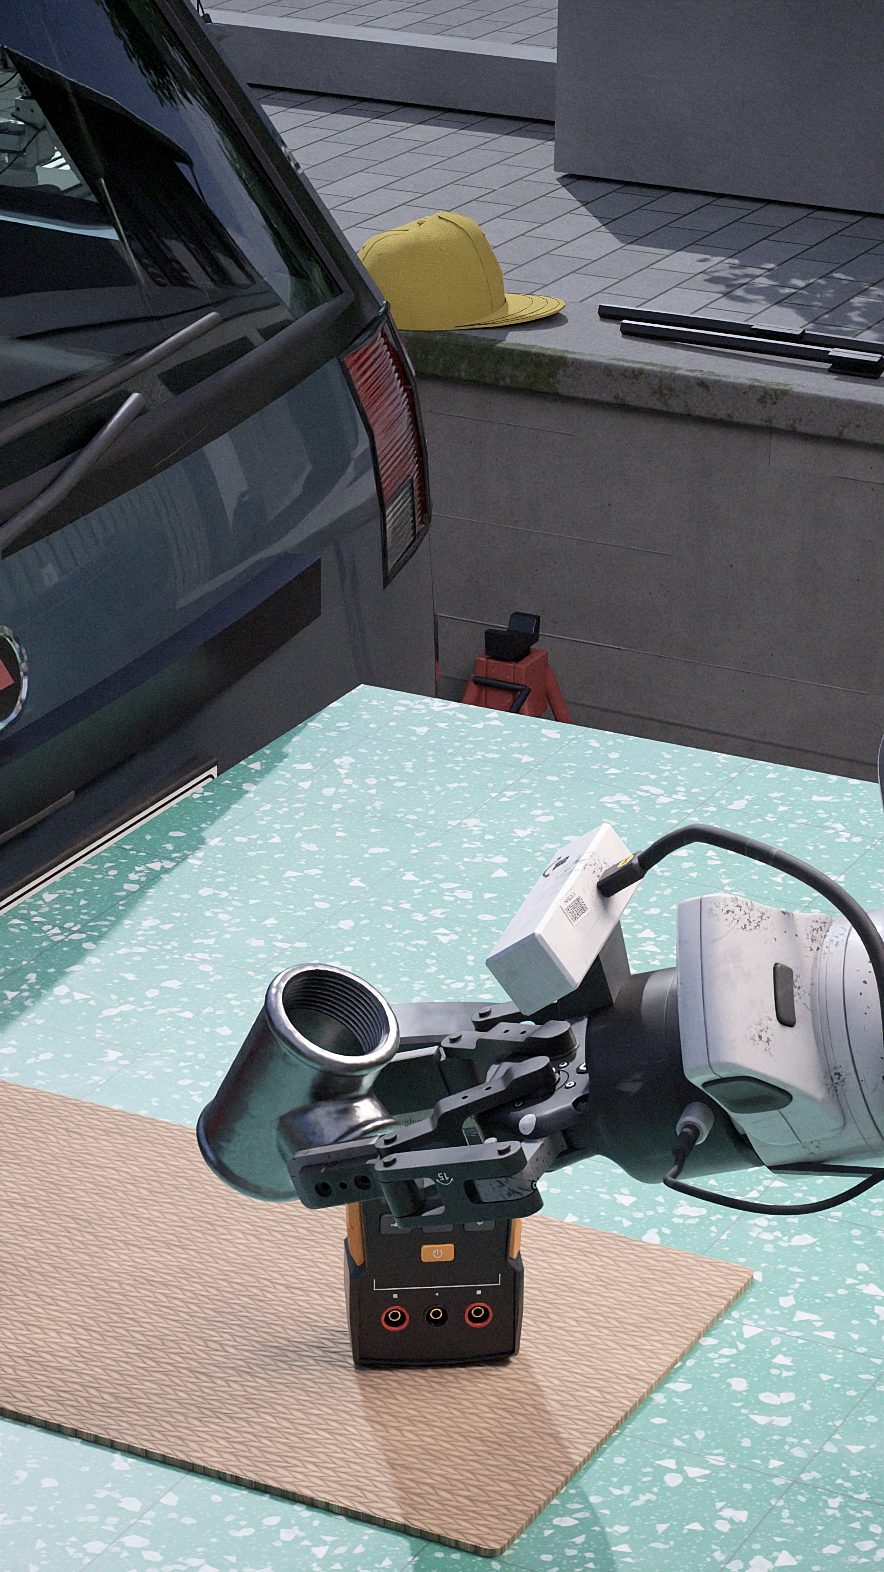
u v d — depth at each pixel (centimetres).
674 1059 138.9
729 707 465.2
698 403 451.2
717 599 461.3
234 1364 183.2
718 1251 194.8
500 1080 143.4
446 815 246.5
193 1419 178.7
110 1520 171.7
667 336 462.2
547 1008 149.8
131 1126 205.5
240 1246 193.7
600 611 468.9
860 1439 178.8
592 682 472.6
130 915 231.5
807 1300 190.4
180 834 243.0
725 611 461.3
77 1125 205.5
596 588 468.2
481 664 458.2
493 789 250.6
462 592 476.8
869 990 135.6
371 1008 148.6
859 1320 188.7
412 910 232.8
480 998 221.6
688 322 466.3
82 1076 211.8
